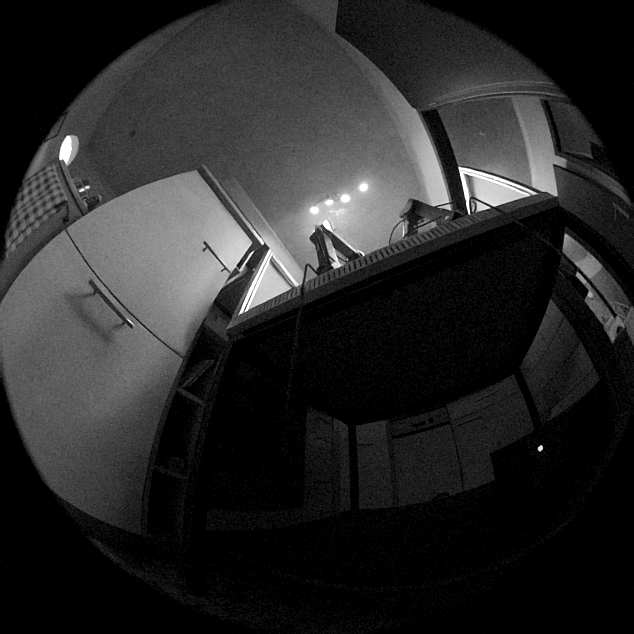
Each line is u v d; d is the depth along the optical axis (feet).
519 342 2.116
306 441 3.024
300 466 2.591
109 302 1.042
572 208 2.345
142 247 1.566
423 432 3.829
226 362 1.645
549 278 1.213
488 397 3.437
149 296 1.569
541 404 2.238
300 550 0.687
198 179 2.674
